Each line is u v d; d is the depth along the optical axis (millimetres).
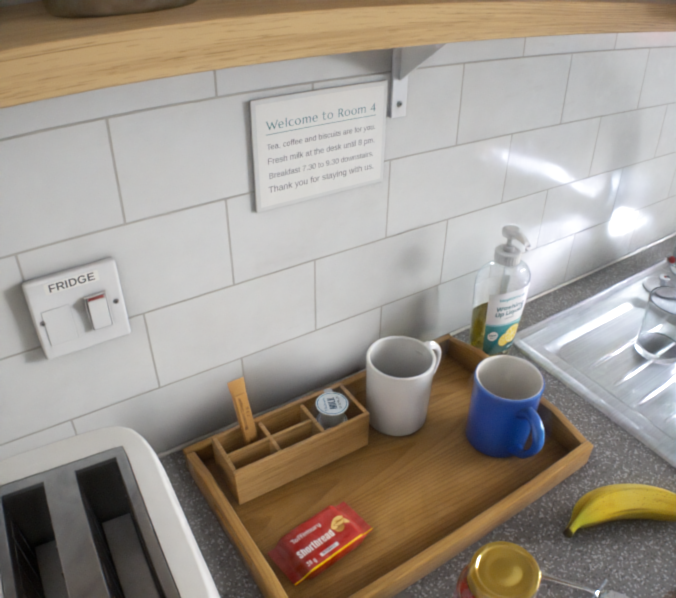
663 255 1105
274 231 625
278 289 667
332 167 621
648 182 1018
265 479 624
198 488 650
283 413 675
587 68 775
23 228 478
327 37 312
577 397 776
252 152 563
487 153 746
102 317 545
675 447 693
